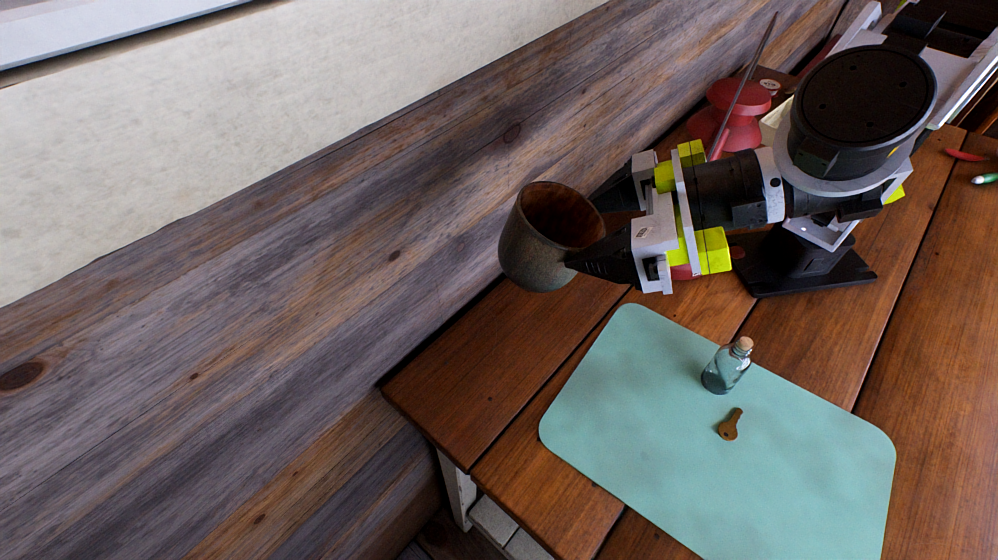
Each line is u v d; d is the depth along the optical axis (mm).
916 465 573
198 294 364
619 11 621
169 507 459
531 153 638
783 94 1139
